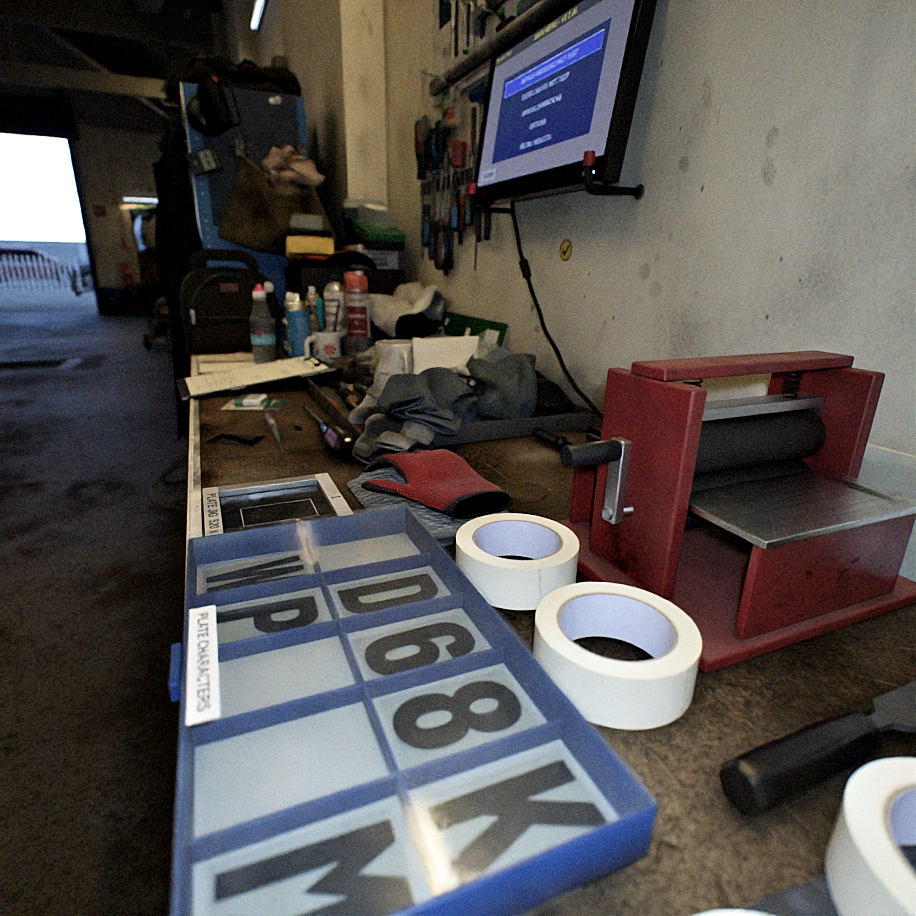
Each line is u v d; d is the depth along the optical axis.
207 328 1.699
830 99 0.593
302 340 1.532
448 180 1.444
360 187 1.898
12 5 5.834
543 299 1.133
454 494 0.614
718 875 0.271
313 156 2.315
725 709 0.374
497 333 1.307
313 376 1.418
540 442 0.930
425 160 1.569
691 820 0.298
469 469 0.691
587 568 0.524
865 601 0.476
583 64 0.854
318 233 1.799
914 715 0.355
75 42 10.476
